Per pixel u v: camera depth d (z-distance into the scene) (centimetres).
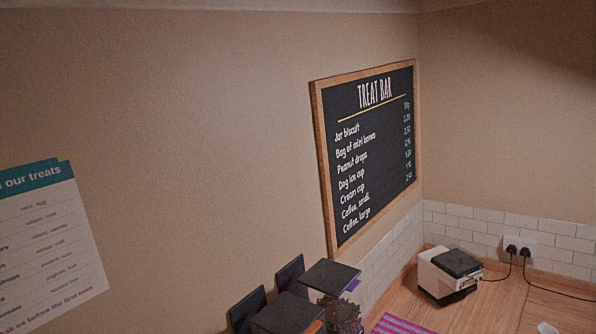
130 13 71.5
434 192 206.2
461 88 179.6
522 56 159.1
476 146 183.4
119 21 70.0
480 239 196.3
